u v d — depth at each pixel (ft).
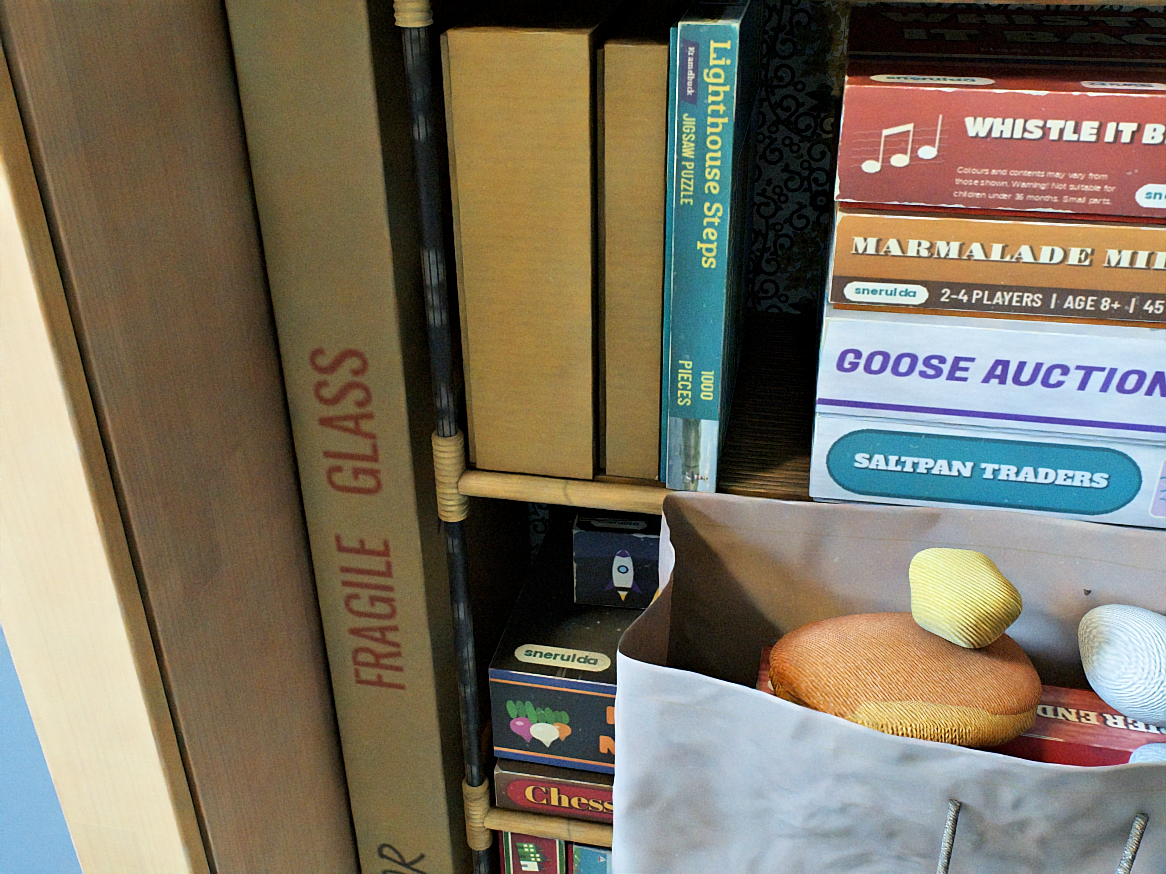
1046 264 2.043
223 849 2.474
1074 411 2.124
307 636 2.821
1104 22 2.456
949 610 1.969
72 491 1.924
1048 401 2.125
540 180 2.145
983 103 1.951
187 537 2.213
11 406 1.862
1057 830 1.780
